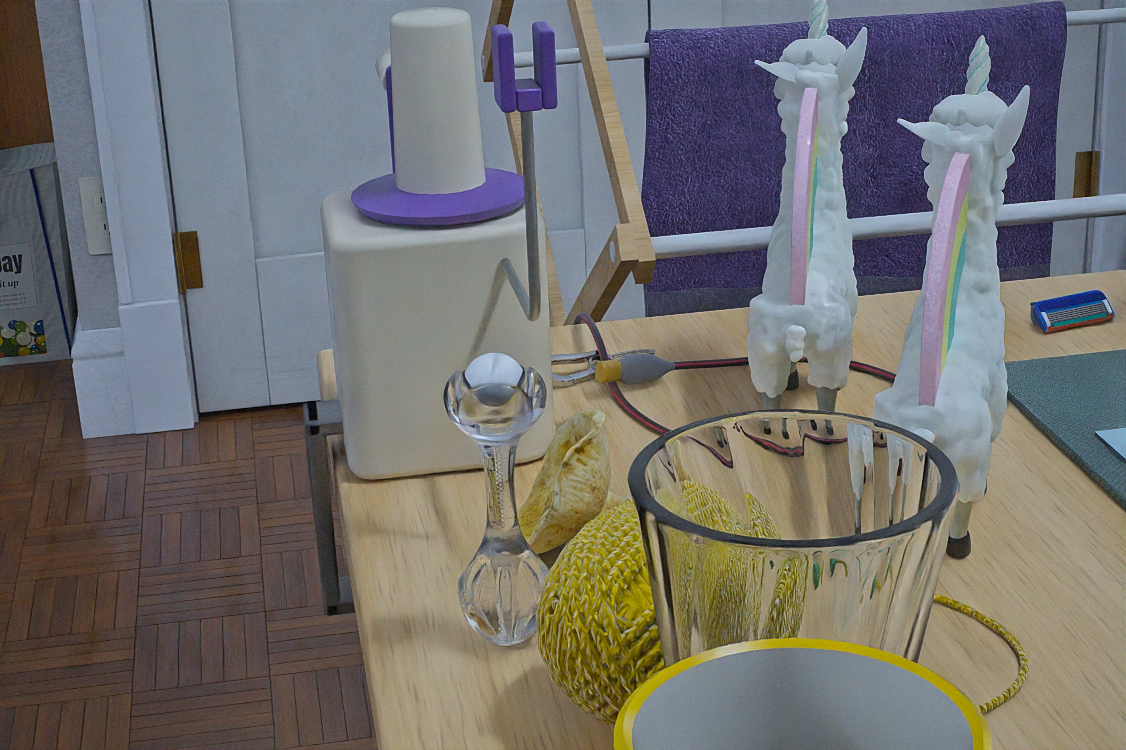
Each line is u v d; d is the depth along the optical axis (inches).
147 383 106.18
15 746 77.04
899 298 38.02
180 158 102.98
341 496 30.47
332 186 105.58
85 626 86.36
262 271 106.20
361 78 103.64
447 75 29.29
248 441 105.71
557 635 22.58
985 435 26.46
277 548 93.09
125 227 103.03
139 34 99.35
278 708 79.11
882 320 36.87
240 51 101.87
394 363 29.91
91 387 105.95
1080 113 111.87
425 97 29.36
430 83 29.28
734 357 35.32
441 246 29.34
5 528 96.38
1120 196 44.68
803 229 30.04
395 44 29.36
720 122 63.75
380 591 27.22
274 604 87.67
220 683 81.18
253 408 110.22
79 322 106.82
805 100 31.08
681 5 104.99
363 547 28.56
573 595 22.38
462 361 30.11
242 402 108.86
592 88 45.71
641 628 21.99
